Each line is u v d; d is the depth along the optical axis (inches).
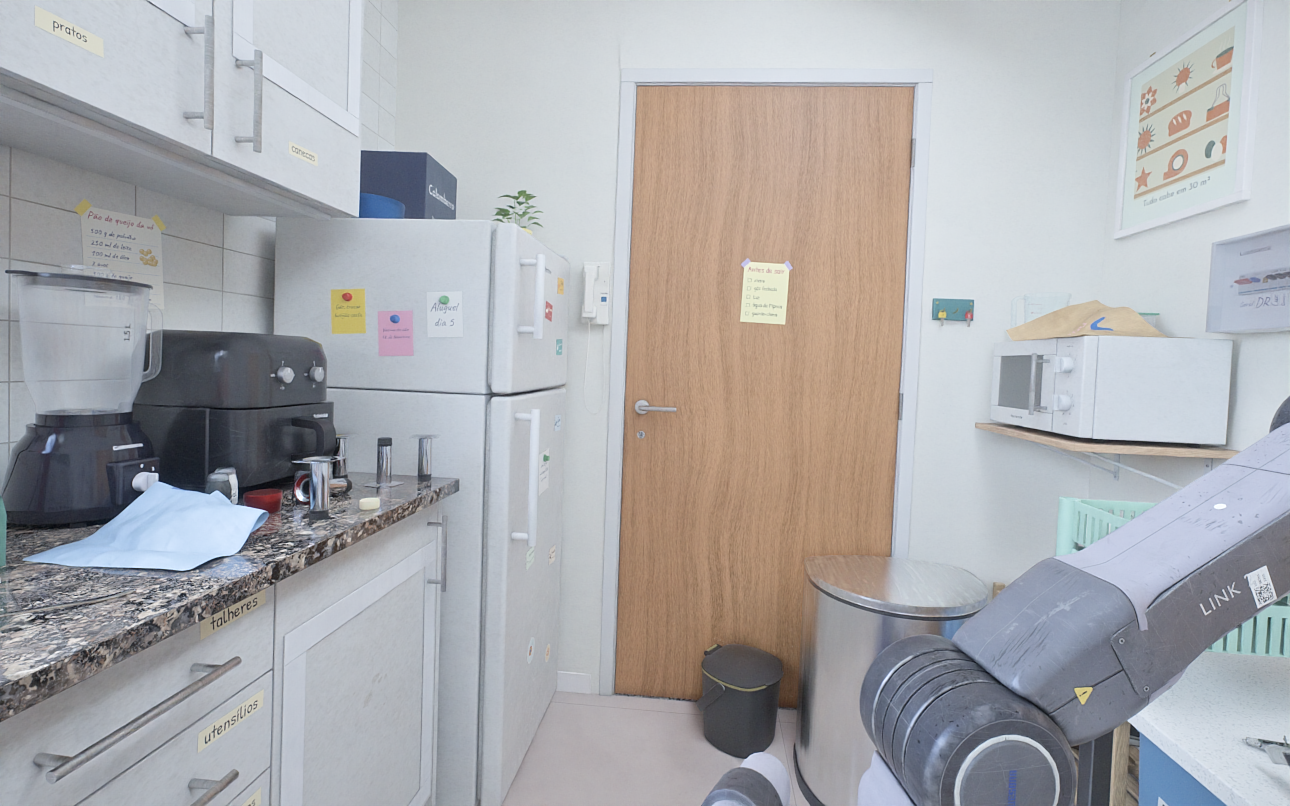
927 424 74.11
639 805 58.94
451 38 77.71
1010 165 72.43
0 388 36.10
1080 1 71.27
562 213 77.14
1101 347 53.02
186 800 26.70
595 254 76.94
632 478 77.38
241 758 29.82
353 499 42.56
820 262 74.66
